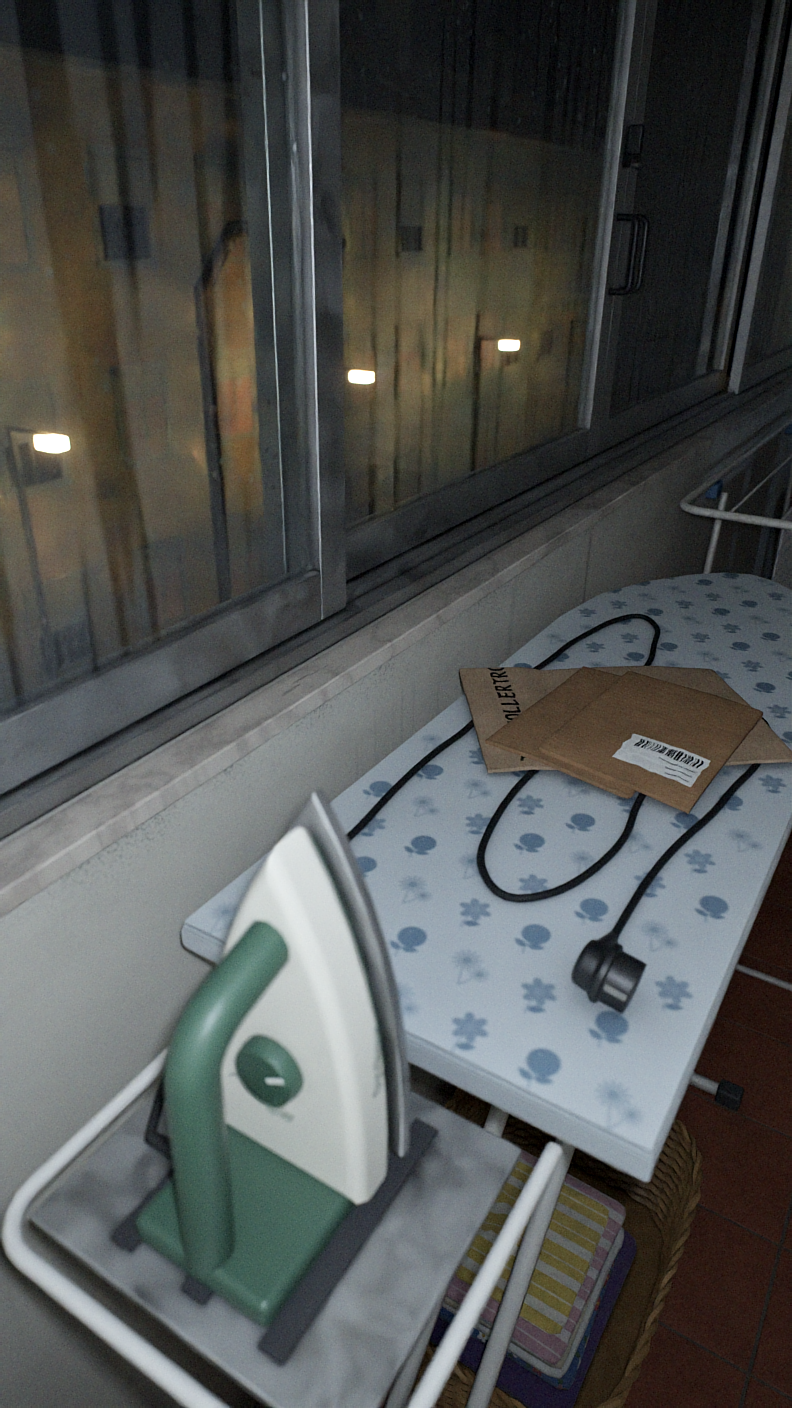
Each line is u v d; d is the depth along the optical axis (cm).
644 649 109.8
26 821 60.7
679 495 171.3
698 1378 119.1
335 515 84.6
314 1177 49.6
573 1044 56.6
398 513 102.6
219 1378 100.1
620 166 130.4
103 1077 69.7
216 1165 42.2
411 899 68.6
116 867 64.9
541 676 101.4
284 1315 45.0
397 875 71.1
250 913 43.4
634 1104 52.8
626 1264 130.7
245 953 41.7
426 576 100.1
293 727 79.8
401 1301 45.9
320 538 83.7
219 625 74.5
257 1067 46.0
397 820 77.7
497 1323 96.8
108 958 66.7
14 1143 63.2
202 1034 39.5
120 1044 70.5
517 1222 49.6
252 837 78.7
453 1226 49.4
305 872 42.8
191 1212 43.2
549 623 128.6
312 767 84.1
